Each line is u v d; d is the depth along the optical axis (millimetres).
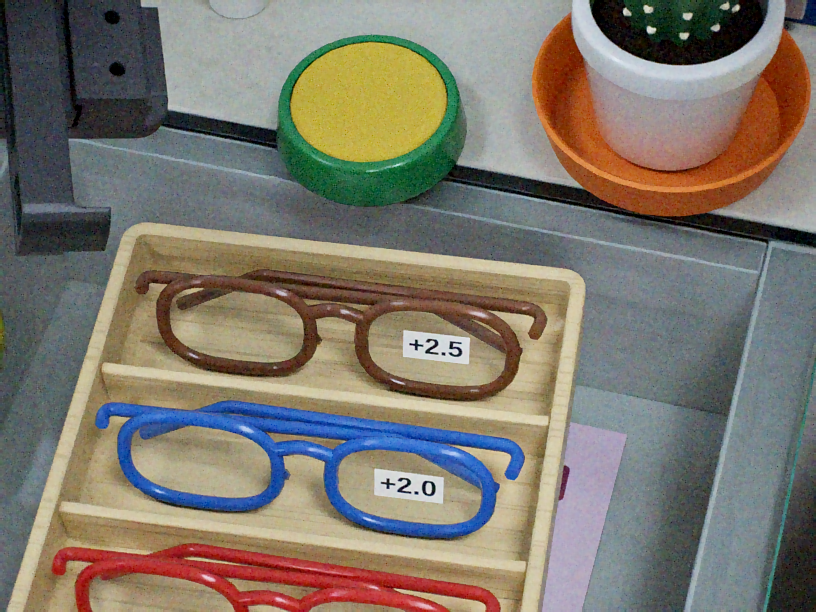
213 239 710
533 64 787
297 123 749
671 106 706
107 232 403
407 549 643
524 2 805
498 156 762
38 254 411
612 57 696
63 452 664
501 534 668
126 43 423
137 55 423
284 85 761
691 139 727
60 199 399
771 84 768
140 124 430
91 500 682
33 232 399
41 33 411
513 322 714
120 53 422
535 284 699
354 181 740
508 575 641
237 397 685
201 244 713
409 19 803
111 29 423
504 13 802
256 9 805
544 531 640
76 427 670
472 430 677
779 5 706
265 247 708
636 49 706
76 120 427
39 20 412
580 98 771
